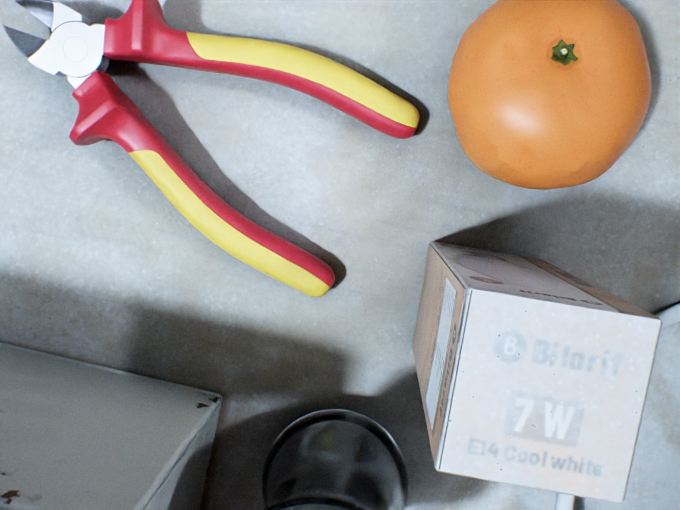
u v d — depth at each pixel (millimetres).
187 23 269
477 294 154
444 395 164
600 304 160
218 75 270
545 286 179
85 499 183
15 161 278
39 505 175
